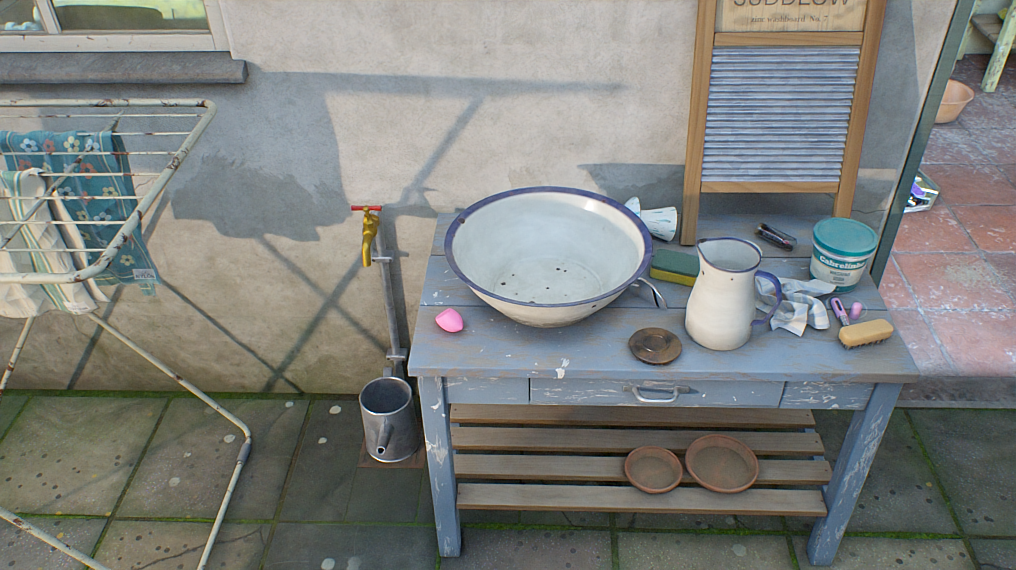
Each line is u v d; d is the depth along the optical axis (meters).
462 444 1.855
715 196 1.812
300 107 1.718
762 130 1.608
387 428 1.942
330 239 1.930
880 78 1.626
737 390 1.477
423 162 1.789
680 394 1.489
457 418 1.919
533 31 1.595
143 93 1.713
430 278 1.644
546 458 1.818
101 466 2.072
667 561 1.822
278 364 2.197
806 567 1.803
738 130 1.610
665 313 1.541
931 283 2.579
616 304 1.566
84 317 2.119
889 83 1.631
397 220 1.888
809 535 1.868
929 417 2.139
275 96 1.705
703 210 1.836
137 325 2.129
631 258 1.553
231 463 2.069
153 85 1.701
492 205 1.641
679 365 1.430
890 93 1.644
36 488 2.021
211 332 2.134
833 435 2.099
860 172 1.759
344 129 1.746
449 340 1.495
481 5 1.568
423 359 1.456
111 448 2.118
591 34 1.594
